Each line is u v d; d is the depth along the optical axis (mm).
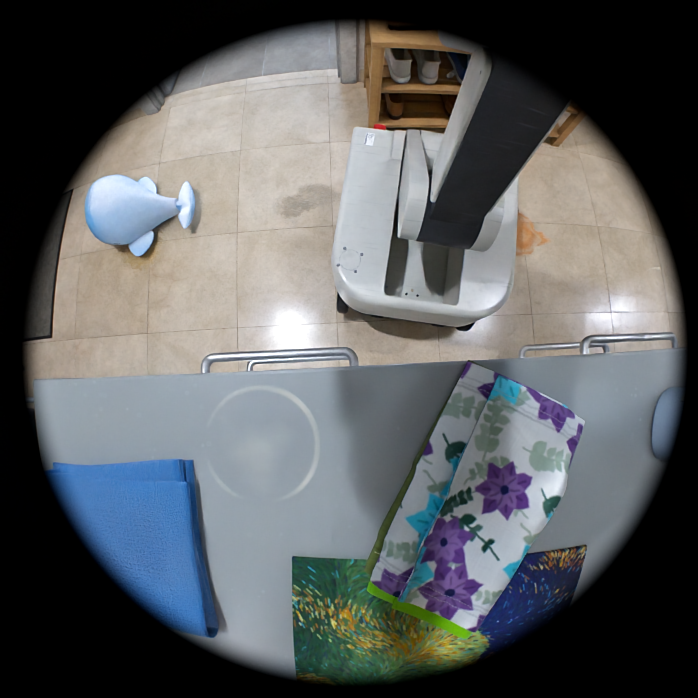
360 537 223
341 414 228
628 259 1153
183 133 1193
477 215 506
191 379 230
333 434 228
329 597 216
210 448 227
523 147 341
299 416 228
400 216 625
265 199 1170
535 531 202
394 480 225
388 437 227
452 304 816
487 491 210
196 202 1171
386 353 1132
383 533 219
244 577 221
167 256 1158
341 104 1197
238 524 224
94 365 1133
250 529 223
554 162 1180
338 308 1013
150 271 1155
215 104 1202
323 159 1180
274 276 1151
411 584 197
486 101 289
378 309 824
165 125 1198
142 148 1191
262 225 1163
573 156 1182
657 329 1135
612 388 229
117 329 1141
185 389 230
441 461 215
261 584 220
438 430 221
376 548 217
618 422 227
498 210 527
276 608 219
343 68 1114
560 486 205
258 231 1162
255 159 1182
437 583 202
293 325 1140
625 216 1166
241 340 1137
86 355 1136
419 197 530
